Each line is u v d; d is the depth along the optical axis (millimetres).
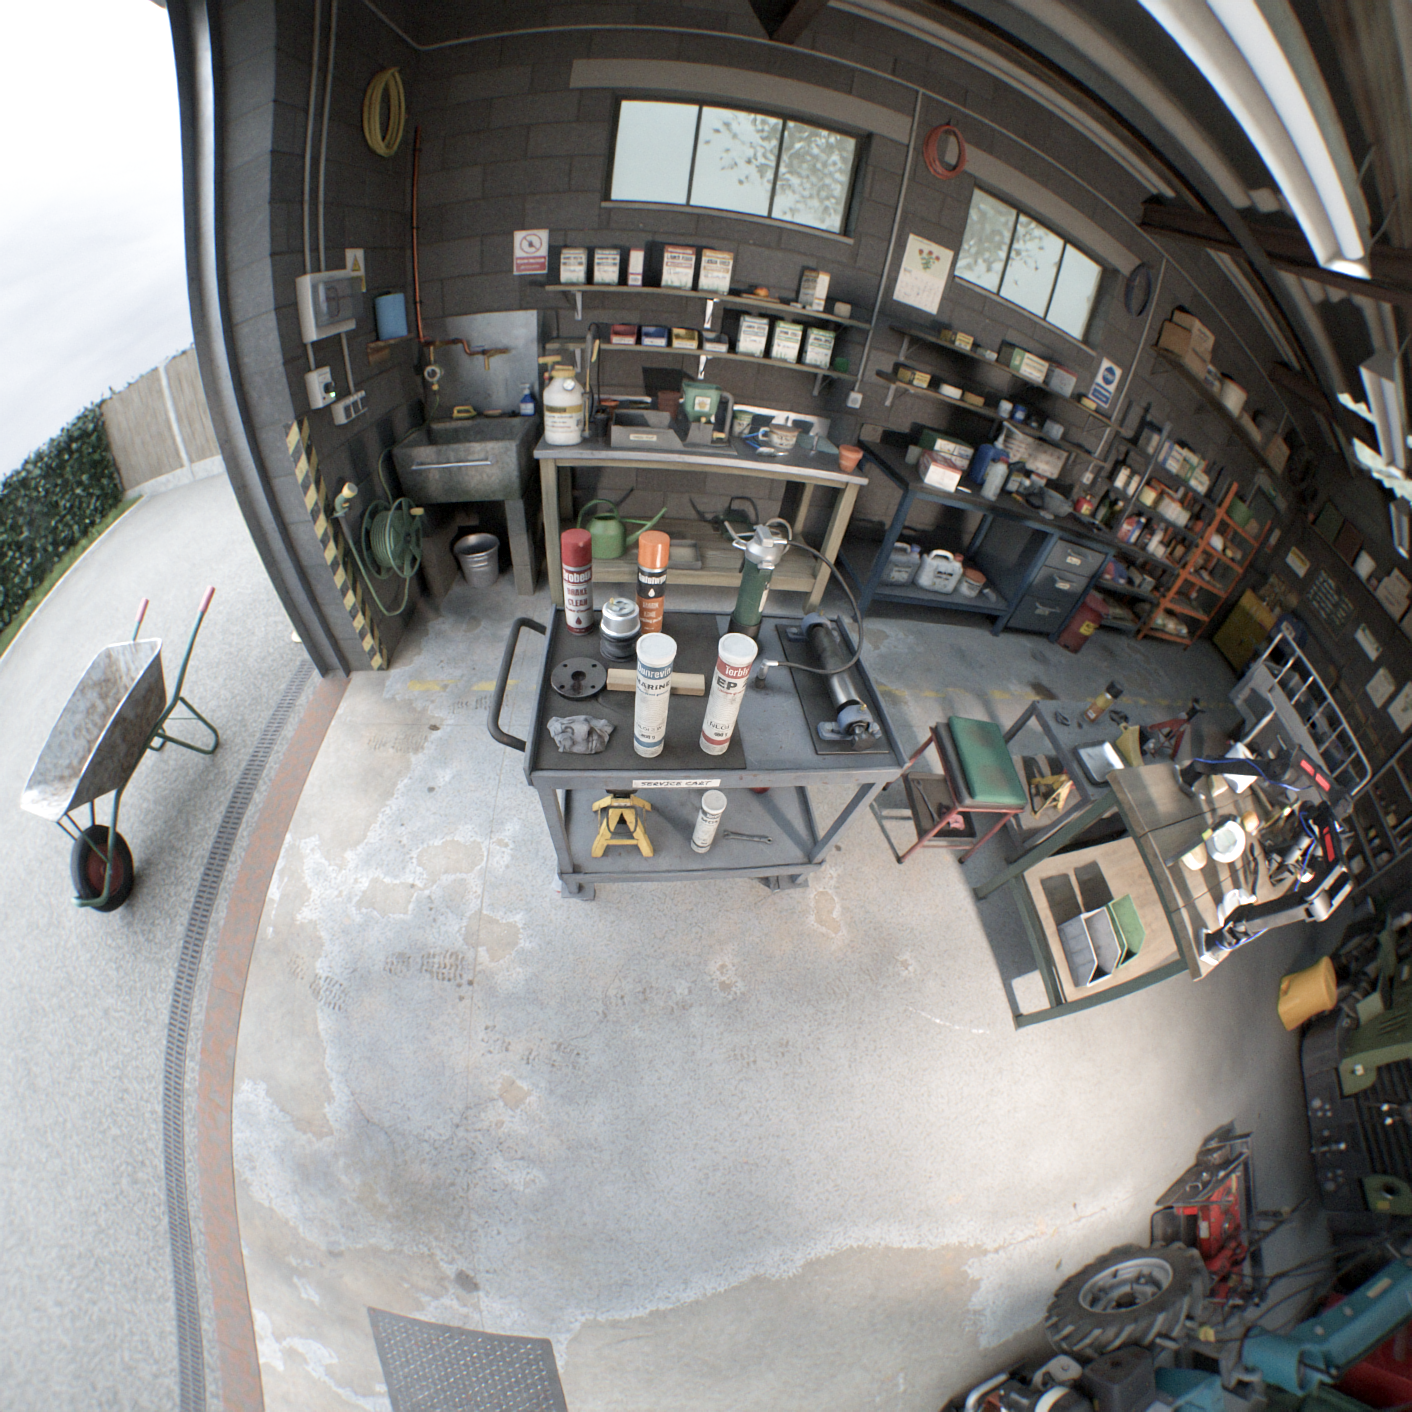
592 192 1290
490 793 1648
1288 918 377
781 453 1923
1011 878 1372
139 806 1288
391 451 1788
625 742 872
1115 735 1473
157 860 1177
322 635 1794
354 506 1564
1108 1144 827
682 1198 876
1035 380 1784
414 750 1724
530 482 2146
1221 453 1960
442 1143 887
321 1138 789
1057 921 1237
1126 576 2678
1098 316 1557
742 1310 623
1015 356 1719
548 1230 769
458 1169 846
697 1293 667
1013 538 2515
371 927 1261
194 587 2327
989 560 2767
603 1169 915
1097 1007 1219
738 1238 796
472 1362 369
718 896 1492
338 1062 964
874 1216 824
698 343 1873
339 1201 667
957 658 2496
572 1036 1156
